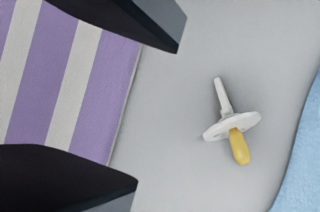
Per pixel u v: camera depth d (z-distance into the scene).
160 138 0.292
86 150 0.289
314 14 0.285
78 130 0.288
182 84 0.289
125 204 0.069
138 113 0.291
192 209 0.297
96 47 0.283
